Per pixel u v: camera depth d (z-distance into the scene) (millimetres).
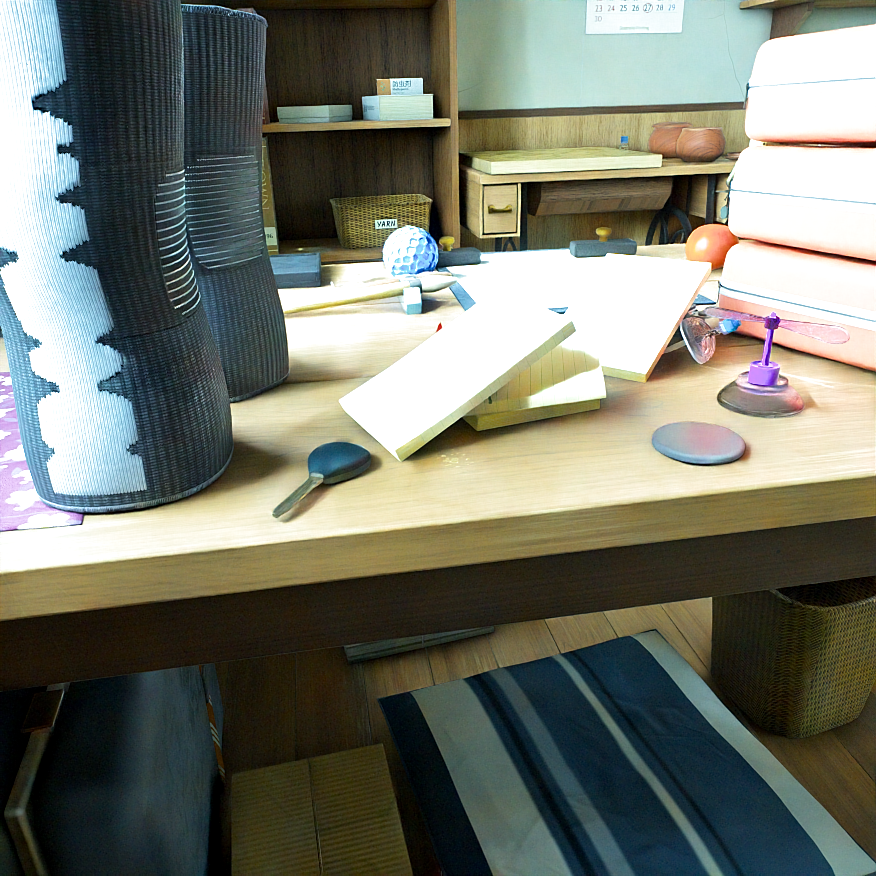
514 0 2148
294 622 474
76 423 407
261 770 989
